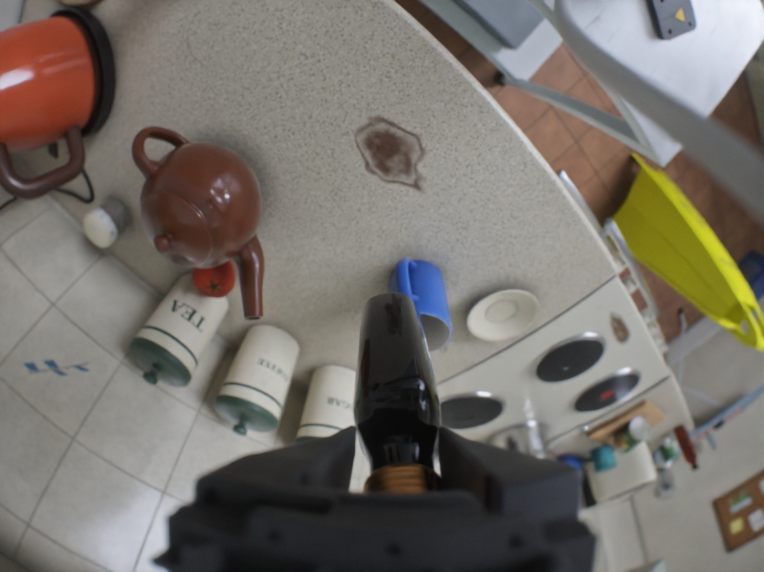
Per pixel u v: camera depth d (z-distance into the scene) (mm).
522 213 361
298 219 394
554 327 466
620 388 560
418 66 293
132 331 427
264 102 323
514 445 613
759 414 836
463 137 324
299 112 327
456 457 83
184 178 262
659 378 559
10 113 186
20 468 162
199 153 283
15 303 287
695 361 1510
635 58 275
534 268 400
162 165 269
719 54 240
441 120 318
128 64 305
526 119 1155
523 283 414
